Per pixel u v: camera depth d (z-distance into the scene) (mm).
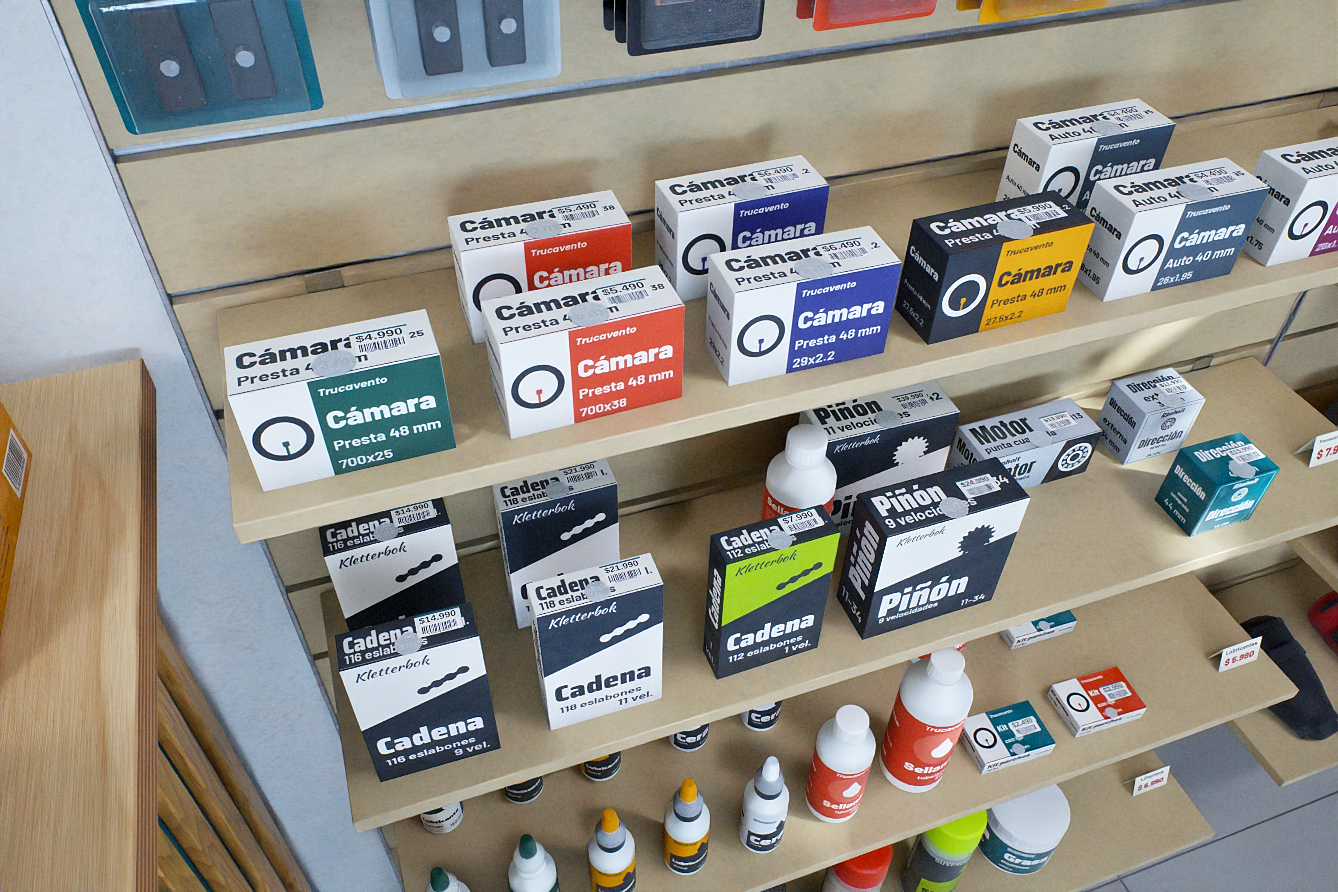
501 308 561
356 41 588
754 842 1006
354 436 548
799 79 704
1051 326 668
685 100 685
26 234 615
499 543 916
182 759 799
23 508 579
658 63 660
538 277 628
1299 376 1197
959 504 784
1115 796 1396
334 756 1078
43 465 604
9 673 502
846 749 963
